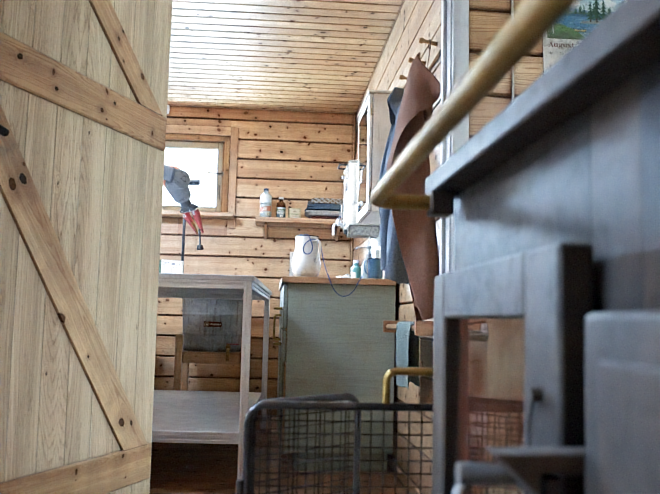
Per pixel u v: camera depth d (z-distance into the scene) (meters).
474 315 0.547
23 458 1.598
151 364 2.109
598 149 0.402
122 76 1.976
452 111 0.383
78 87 1.778
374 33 3.847
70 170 1.764
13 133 1.577
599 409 0.328
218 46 4.084
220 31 3.874
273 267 5.201
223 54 4.219
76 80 1.770
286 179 5.280
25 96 1.613
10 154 1.556
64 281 1.726
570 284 0.389
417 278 2.470
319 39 3.949
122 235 1.976
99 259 1.875
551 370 0.393
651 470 0.281
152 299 2.117
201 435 2.787
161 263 3.829
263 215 5.082
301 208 5.257
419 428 2.780
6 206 1.557
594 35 0.352
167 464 3.292
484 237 0.614
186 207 4.072
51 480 1.671
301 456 3.236
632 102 0.364
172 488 2.830
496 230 0.582
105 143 1.904
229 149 5.259
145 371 2.078
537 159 0.495
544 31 0.271
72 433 1.762
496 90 2.309
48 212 1.686
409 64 3.240
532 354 0.423
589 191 0.412
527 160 0.515
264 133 5.288
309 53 4.169
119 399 1.938
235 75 4.572
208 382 5.091
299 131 5.309
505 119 0.487
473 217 0.650
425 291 2.450
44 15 1.673
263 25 3.776
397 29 3.596
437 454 0.648
